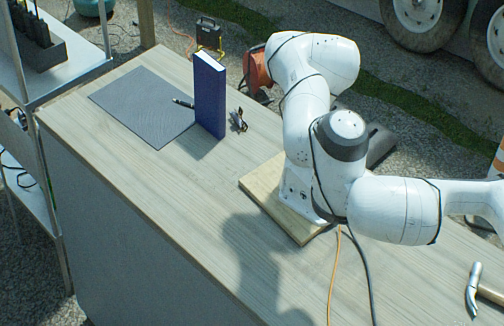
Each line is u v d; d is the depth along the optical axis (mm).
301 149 1126
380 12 4176
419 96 3676
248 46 4160
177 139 1732
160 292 1619
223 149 1696
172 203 1520
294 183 1473
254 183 1557
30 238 2722
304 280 1328
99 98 1893
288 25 4418
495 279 1333
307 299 1287
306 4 4706
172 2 4720
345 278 1333
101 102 1875
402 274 1343
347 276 1337
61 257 2357
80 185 1774
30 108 1984
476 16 3637
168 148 1699
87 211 1815
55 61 2150
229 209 1504
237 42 4205
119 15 4533
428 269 1354
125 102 1876
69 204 1919
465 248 1405
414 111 3547
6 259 2623
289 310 1264
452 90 3728
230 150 1693
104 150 1690
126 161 1652
